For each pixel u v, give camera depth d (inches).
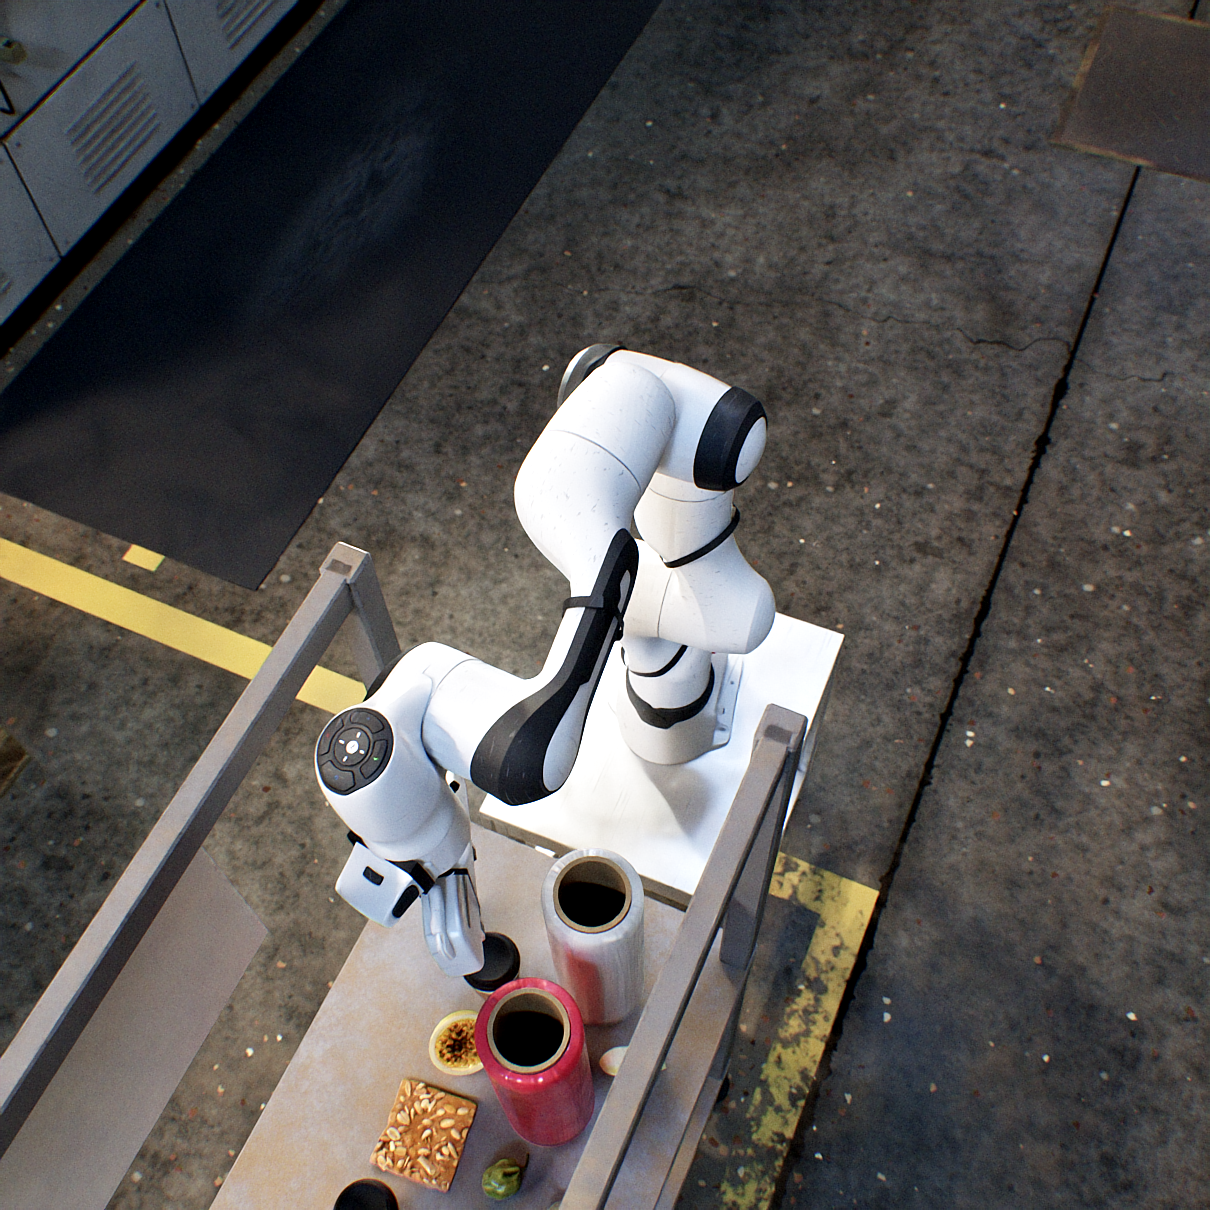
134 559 106.91
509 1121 55.67
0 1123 34.68
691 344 116.86
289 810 94.62
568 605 42.65
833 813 92.76
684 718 68.17
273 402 115.05
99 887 92.12
